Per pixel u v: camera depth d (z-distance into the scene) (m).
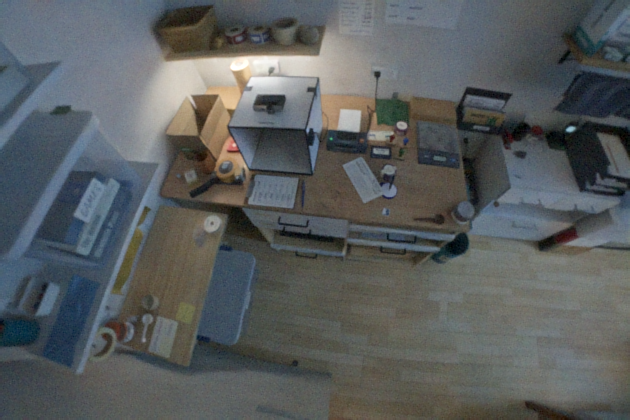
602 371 1.313
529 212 1.448
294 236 1.655
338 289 1.736
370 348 1.548
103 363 0.745
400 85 1.260
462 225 1.004
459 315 1.585
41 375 0.526
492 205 1.490
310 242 1.664
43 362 0.599
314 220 1.146
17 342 0.512
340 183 1.128
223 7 1.000
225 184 1.166
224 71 1.335
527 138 1.271
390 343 1.551
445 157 1.124
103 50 0.771
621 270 1.580
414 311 1.628
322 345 1.578
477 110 1.204
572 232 1.426
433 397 1.378
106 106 0.829
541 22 0.825
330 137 1.160
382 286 1.722
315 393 0.998
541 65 0.975
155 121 1.100
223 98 1.330
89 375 0.620
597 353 1.363
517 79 1.067
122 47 0.844
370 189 1.093
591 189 1.122
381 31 1.016
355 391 1.436
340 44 1.109
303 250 1.636
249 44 1.002
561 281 1.601
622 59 0.733
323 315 1.665
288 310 1.694
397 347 1.535
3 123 0.363
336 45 1.117
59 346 0.551
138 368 0.805
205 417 0.577
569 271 1.625
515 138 1.280
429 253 1.413
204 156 1.165
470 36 0.948
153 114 1.079
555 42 0.874
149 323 0.933
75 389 0.518
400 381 1.440
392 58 1.128
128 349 1.008
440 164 1.120
